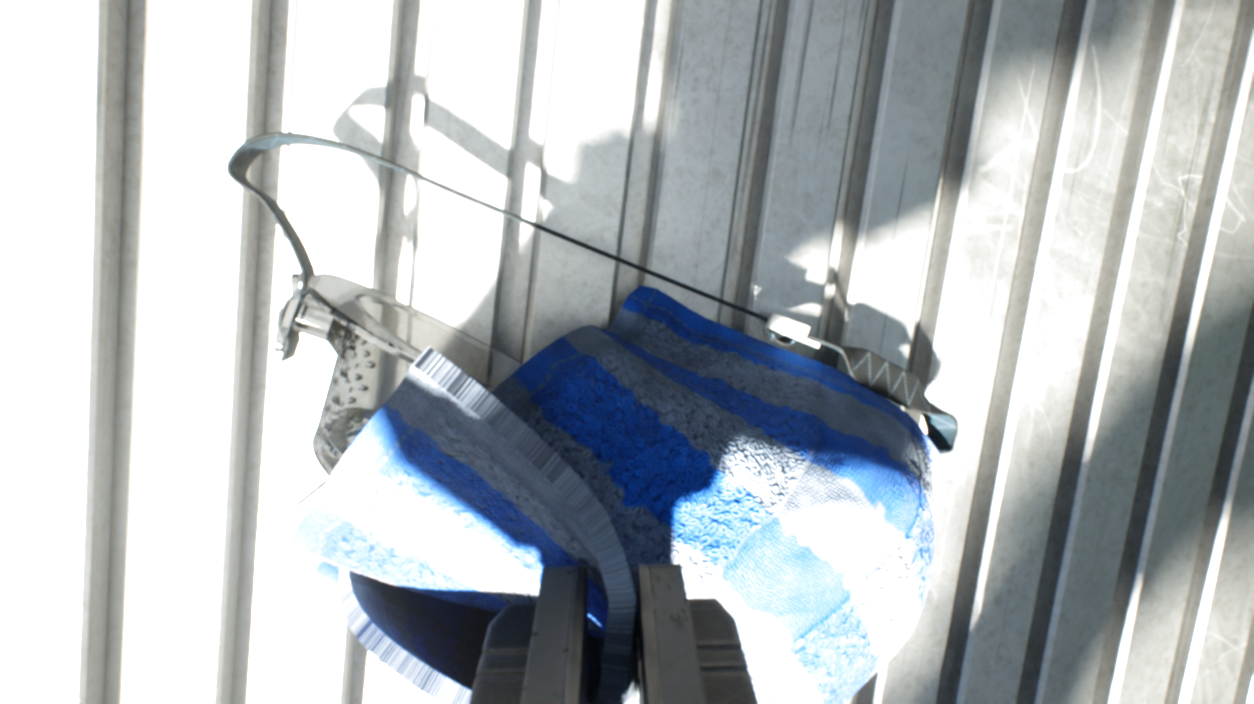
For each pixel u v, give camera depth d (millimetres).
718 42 197
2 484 176
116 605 197
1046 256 229
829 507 154
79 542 182
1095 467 244
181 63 171
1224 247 242
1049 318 232
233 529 192
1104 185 229
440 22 182
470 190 189
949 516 235
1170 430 250
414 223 189
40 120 167
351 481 122
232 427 186
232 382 184
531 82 200
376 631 135
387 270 199
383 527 127
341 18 177
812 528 152
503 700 85
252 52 175
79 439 178
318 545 134
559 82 190
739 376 185
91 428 179
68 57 167
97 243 174
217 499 187
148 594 187
